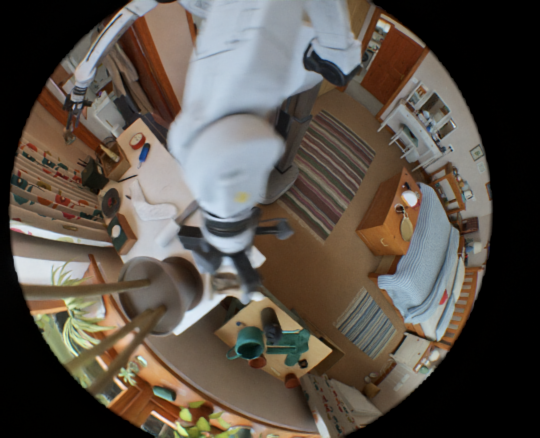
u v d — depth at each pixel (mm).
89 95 1314
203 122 90
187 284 360
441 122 784
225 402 289
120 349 290
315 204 1525
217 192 117
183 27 516
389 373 760
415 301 718
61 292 74
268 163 135
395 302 981
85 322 196
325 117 1868
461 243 807
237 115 91
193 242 210
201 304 444
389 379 657
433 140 999
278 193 1274
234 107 91
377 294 1259
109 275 442
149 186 549
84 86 185
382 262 1314
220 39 59
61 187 295
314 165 1641
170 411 182
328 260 1385
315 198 1540
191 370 374
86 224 394
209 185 106
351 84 2280
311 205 1522
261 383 527
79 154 631
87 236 378
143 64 659
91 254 400
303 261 1387
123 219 487
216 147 87
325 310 1253
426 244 819
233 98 82
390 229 973
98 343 98
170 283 301
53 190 248
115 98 2234
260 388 478
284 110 755
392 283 888
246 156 100
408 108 1132
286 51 71
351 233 1450
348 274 1341
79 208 387
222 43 60
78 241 313
